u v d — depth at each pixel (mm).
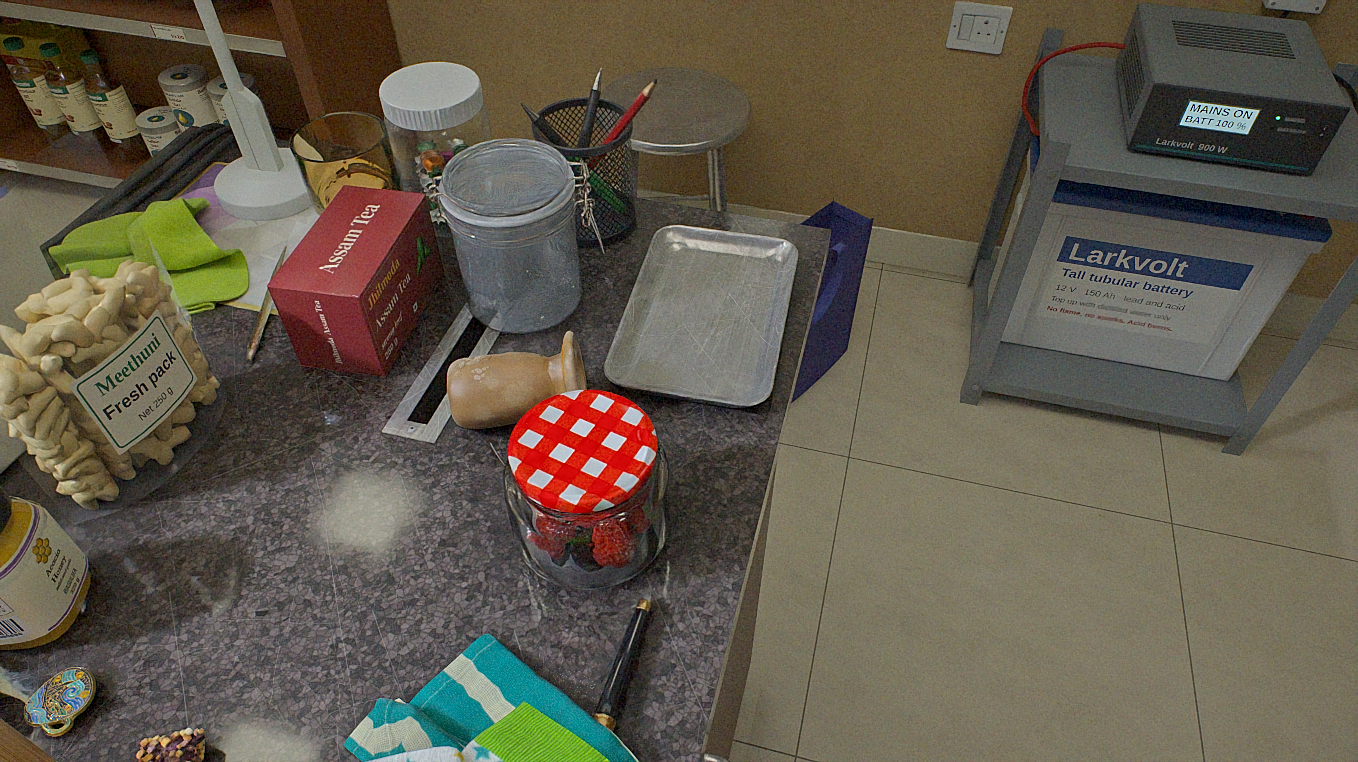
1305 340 1561
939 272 2167
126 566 549
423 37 2082
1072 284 1753
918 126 1925
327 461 607
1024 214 1528
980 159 1942
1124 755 1370
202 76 2045
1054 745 1380
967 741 1382
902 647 1490
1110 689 1443
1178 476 1745
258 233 779
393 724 472
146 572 546
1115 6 1659
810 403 1867
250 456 610
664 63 1972
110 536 564
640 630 512
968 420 1840
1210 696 1437
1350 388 1915
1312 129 1373
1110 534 1650
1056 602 1551
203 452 612
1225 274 1654
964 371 1937
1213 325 1737
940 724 1400
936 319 2052
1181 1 1625
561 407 530
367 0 1956
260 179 792
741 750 1369
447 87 713
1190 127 1417
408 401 645
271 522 573
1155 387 1814
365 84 2009
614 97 1804
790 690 1436
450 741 461
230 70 733
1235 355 1773
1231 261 1633
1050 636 1506
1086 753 1372
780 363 677
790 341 694
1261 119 1382
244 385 655
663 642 518
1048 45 1726
